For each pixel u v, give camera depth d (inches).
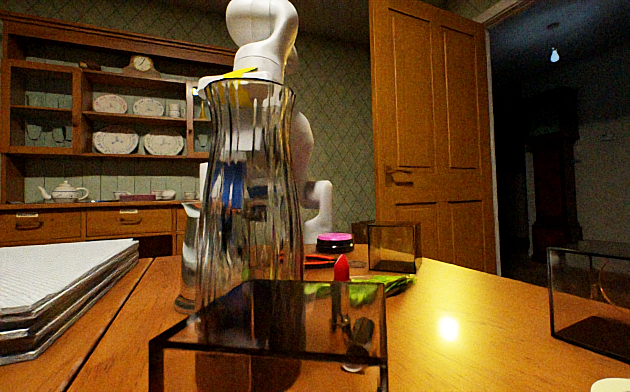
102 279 15.67
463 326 10.90
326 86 109.21
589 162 133.03
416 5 68.50
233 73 13.33
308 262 22.32
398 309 12.67
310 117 106.12
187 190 87.95
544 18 102.47
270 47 15.86
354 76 114.18
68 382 8.21
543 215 142.64
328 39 110.43
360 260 22.61
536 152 145.43
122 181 81.59
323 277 18.03
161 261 23.93
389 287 14.30
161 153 82.98
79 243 22.08
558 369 8.12
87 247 19.97
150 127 84.91
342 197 109.76
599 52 128.87
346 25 103.56
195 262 12.80
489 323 11.10
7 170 66.91
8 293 9.99
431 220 67.72
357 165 112.92
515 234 228.84
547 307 12.52
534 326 10.77
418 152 66.91
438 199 68.79
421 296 14.24
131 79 78.26
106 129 80.25
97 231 65.23
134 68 78.33
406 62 66.54
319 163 106.70
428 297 14.08
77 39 72.51
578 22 105.45
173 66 87.97
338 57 111.77
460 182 72.35
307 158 34.28
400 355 9.01
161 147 83.96
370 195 114.61
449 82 72.47
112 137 80.25
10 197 67.91
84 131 73.48
